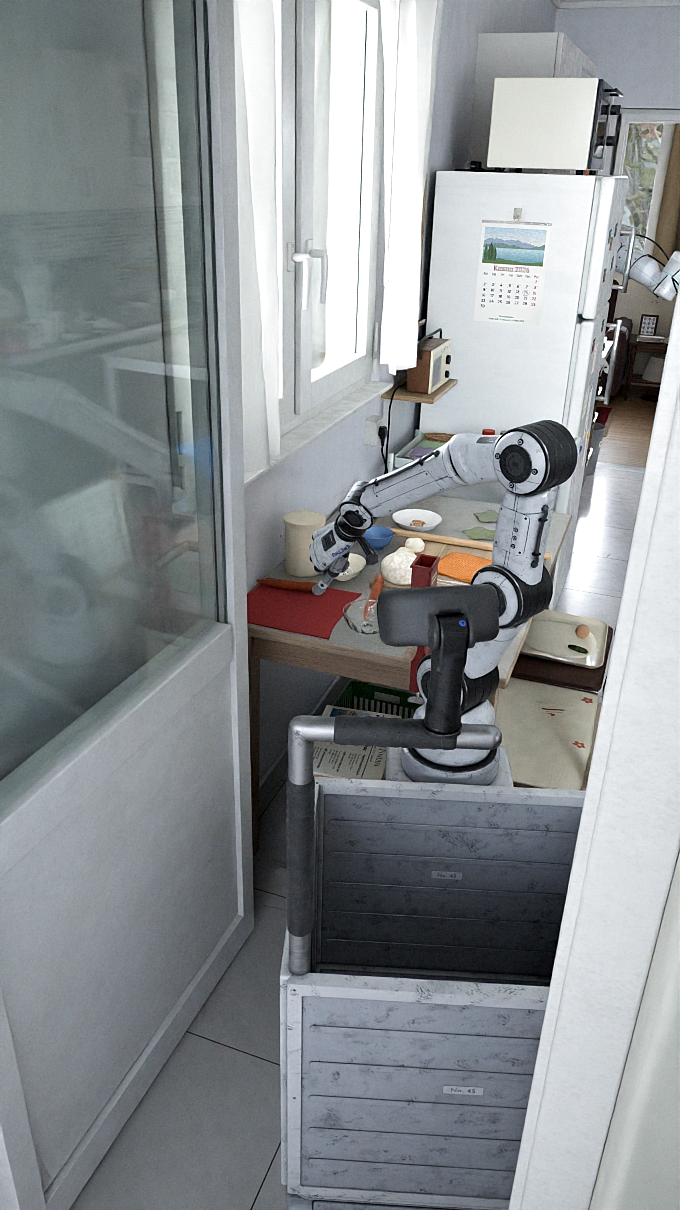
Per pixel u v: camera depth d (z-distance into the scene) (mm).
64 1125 1574
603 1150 784
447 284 3259
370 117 2607
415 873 1776
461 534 2662
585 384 3247
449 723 1078
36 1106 1477
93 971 1565
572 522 3844
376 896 1809
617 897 663
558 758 2146
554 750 2180
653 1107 601
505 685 1922
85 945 1524
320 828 1734
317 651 2118
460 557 2436
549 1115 785
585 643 2700
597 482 5523
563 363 3232
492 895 1789
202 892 1931
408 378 3095
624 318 7653
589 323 3147
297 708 2861
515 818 1703
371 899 1813
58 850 1395
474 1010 1284
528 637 2710
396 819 1719
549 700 2398
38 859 1350
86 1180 1660
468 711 1714
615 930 676
